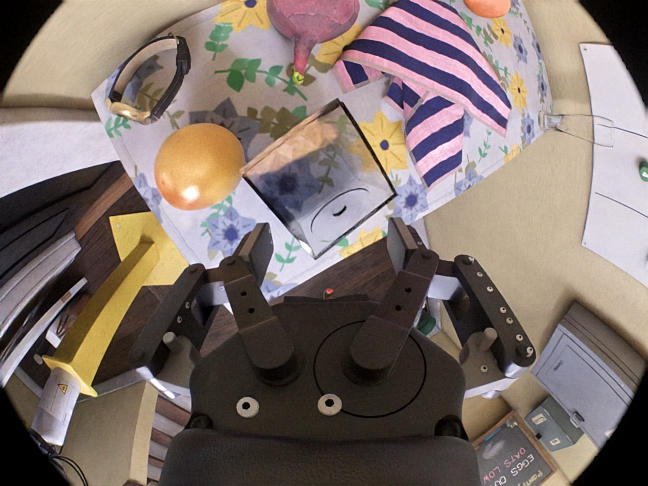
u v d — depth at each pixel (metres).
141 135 0.156
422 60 0.178
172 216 0.194
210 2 0.115
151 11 0.083
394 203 0.251
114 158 0.286
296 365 0.058
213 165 0.131
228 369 0.057
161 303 0.079
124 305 0.629
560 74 0.201
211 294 0.100
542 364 0.463
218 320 1.255
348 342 0.064
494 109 0.225
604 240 0.248
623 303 0.199
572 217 0.337
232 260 0.100
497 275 0.748
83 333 0.387
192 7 0.109
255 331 0.060
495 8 0.127
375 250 1.341
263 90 0.173
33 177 0.106
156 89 0.144
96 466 0.463
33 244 0.413
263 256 0.127
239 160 0.153
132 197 0.867
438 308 1.509
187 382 0.058
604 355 0.212
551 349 0.415
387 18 0.151
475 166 0.262
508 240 0.618
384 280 1.456
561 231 0.387
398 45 0.165
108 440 0.675
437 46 0.168
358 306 0.076
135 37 0.100
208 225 0.208
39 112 0.066
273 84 0.173
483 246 0.771
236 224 0.215
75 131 0.127
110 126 0.141
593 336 0.271
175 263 1.043
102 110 0.131
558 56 0.178
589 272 0.315
